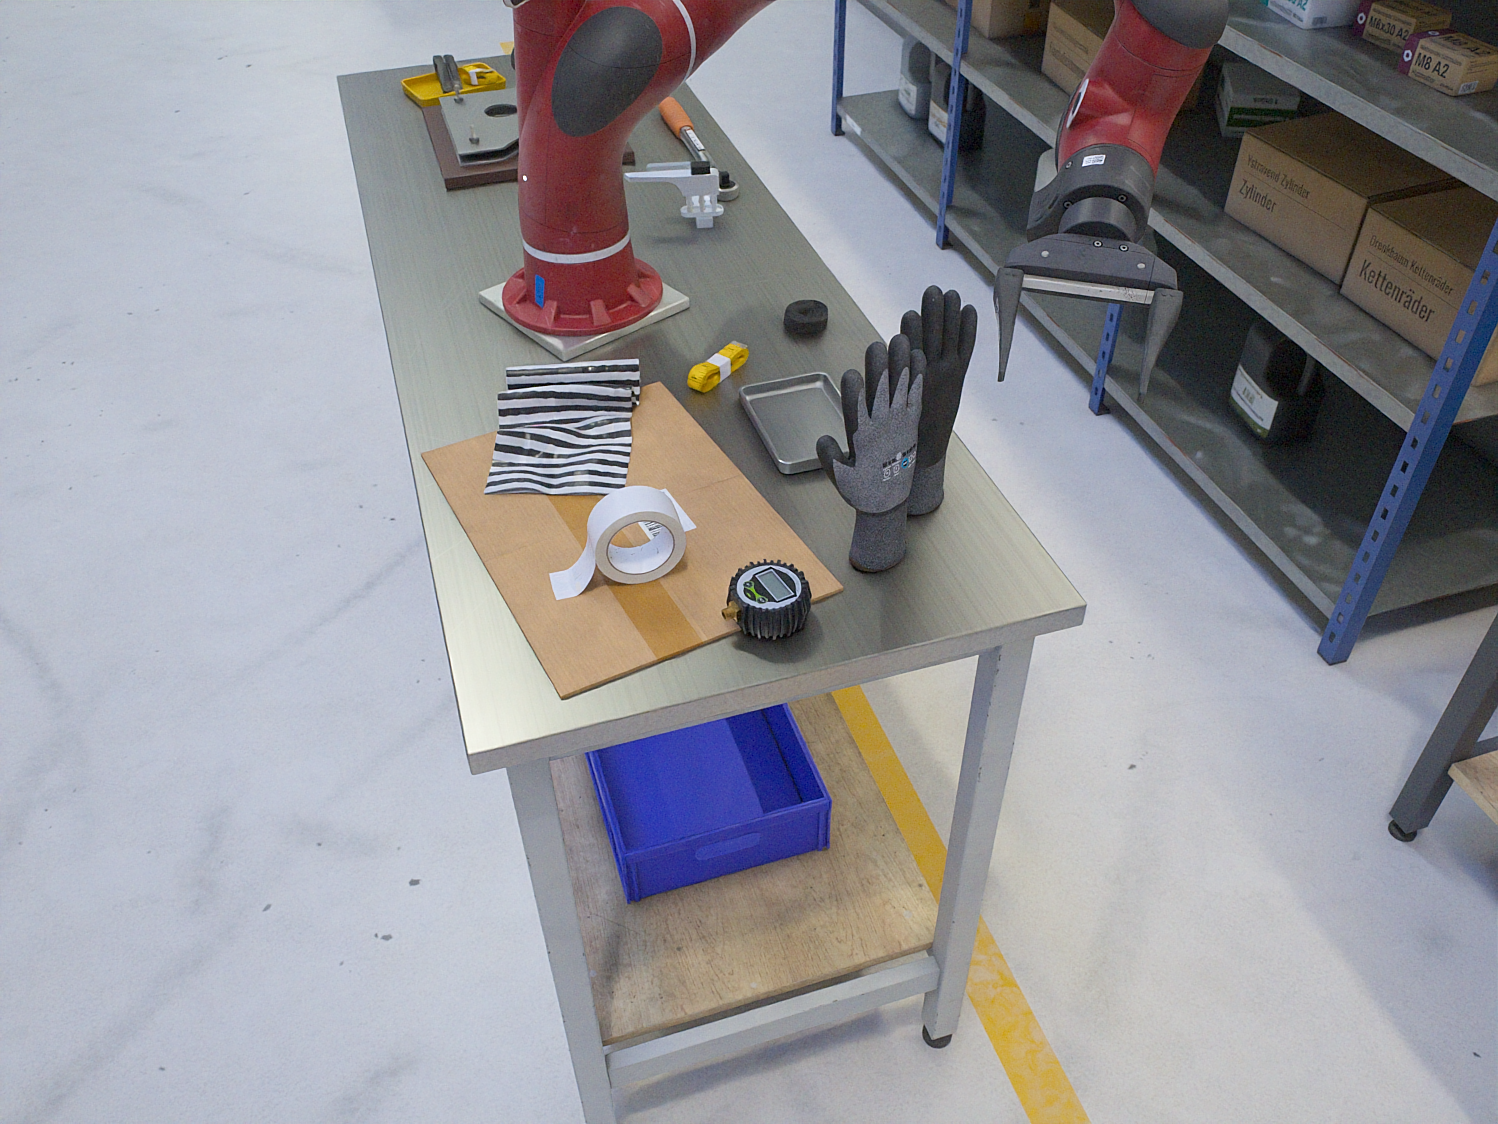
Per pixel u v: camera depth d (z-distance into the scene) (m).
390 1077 1.781
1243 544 2.624
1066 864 2.033
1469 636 2.409
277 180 4.061
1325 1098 1.736
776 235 1.773
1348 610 2.270
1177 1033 1.812
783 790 1.855
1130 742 2.224
